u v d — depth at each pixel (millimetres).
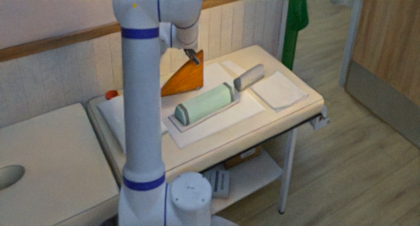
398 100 2944
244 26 2481
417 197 2519
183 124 1825
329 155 2807
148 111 1215
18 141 1741
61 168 1619
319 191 2540
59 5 1798
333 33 4338
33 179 1568
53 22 1814
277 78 2166
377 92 3110
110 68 2071
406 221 2370
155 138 1255
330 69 3735
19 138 1757
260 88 2103
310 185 2579
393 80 2952
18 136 1767
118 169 1632
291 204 2452
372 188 2571
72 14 1848
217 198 2125
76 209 1459
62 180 1568
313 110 2039
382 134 3002
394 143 2924
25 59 1807
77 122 1853
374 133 3009
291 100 2005
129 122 1228
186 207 1260
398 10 2797
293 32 3063
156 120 1245
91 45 1959
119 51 2060
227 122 1874
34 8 1743
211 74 2206
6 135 1770
